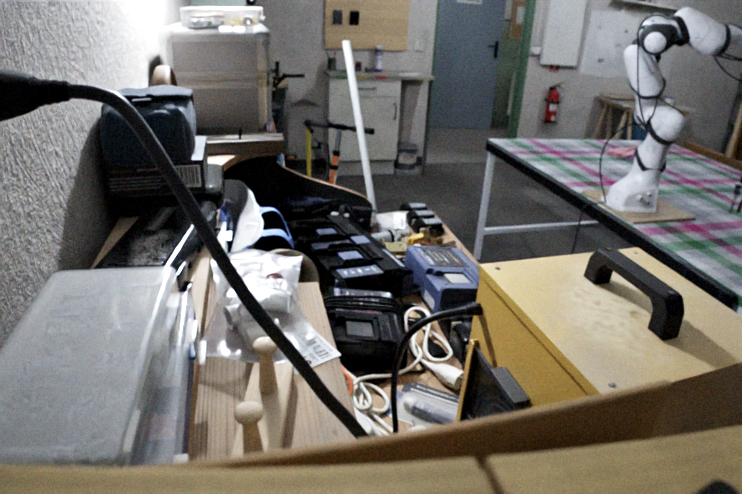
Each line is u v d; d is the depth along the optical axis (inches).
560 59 180.61
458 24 226.46
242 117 44.38
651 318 20.13
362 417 30.70
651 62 63.24
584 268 25.14
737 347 19.38
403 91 173.19
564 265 25.38
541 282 23.66
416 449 6.06
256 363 17.16
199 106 42.94
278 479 4.21
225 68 42.14
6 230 14.95
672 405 18.27
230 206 44.25
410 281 47.08
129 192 25.92
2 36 14.66
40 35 17.86
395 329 38.69
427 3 161.76
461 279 45.26
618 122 201.33
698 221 70.67
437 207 149.93
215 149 40.89
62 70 20.39
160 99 24.92
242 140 41.29
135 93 25.31
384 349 36.91
